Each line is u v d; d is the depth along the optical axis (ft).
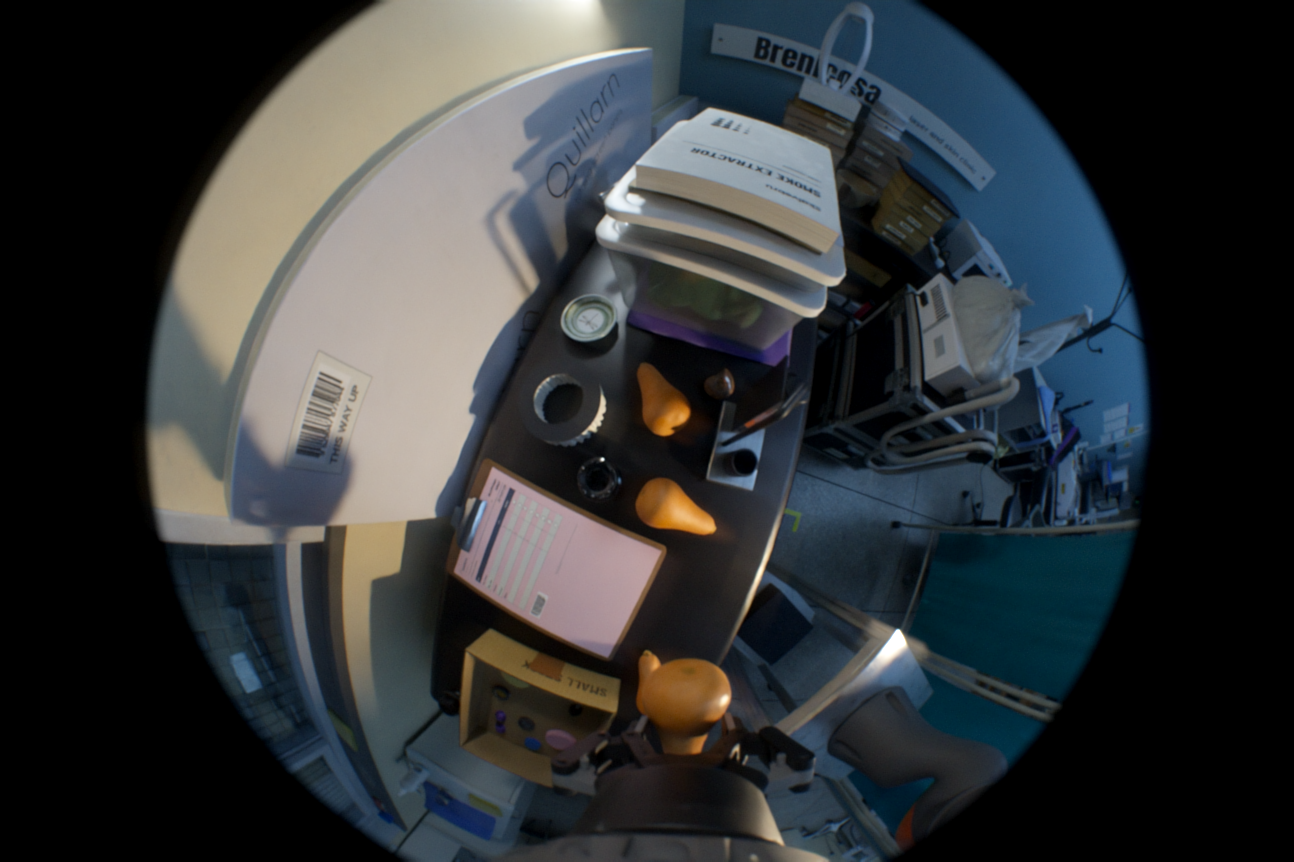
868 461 2.947
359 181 0.391
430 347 0.948
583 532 1.271
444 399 1.143
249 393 0.207
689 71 1.794
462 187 0.693
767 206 0.646
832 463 4.179
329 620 0.553
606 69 0.796
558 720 0.988
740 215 0.755
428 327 0.896
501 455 1.359
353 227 0.381
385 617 1.067
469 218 0.824
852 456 3.353
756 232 0.762
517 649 1.062
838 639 2.429
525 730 0.945
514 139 0.745
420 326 0.851
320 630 0.519
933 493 3.999
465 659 0.856
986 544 1.729
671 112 1.938
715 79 1.839
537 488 1.316
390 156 0.389
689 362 1.472
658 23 0.807
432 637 1.614
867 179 2.102
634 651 1.140
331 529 0.676
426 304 0.836
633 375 1.454
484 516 1.275
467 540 1.219
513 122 0.666
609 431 1.390
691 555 1.260
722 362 1.474
